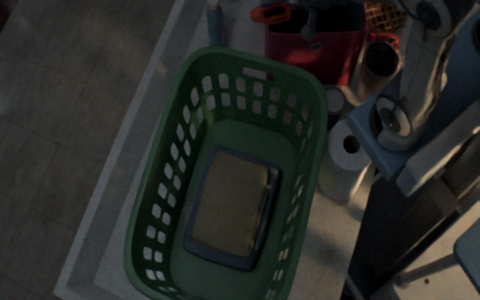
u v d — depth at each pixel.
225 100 1.649
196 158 1.586
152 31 2.700
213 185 1.468
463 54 1.312
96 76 2.633
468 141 1.159
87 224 1.461
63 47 2.698
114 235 1.530
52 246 2.370
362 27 1.441
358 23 1.488
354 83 1.648
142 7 2.750
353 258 2.072
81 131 2.543
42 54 2.692
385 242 1.750
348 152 1.441
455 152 1.156
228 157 1.505
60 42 2.709
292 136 1.564
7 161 2.512
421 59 0.972
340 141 1.343
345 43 1.434
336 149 1.337
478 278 1.124
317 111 1.360
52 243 2.374
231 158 1.504
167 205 1.436
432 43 0.916
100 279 1.491
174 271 1.486
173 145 1.610
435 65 0.950
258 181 1.467
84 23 2.738
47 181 2.470
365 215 2.124
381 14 1.677
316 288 1.457
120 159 1.529
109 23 2.729
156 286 1.279
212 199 1.455
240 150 1.591
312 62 1.524
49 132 2.549
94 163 2.488
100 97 2.595
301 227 1.239
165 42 1.631
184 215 1.536
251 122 1.604
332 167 1.362
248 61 1.391
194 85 1.446
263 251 1.493
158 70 1.616
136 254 1.268
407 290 1.636
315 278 1.466
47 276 2.327
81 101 2.594
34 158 2.510
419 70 0.999
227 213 1.438
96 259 1.492
